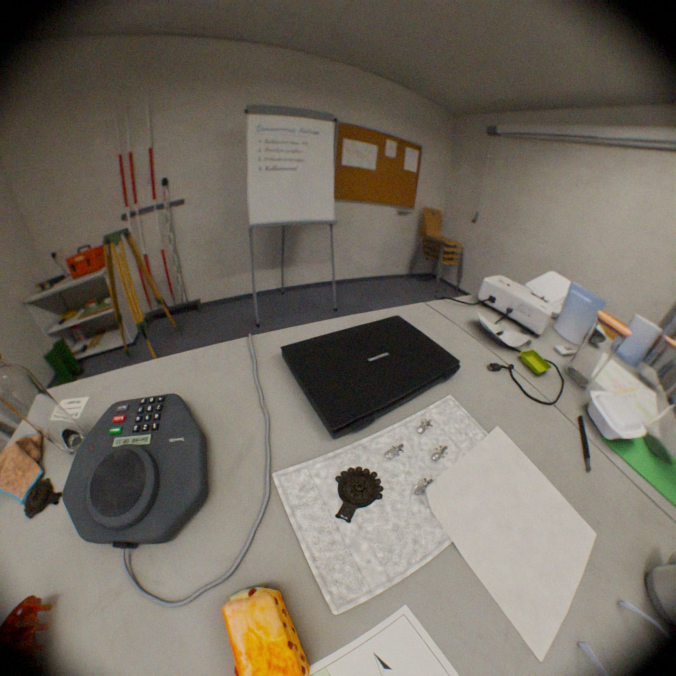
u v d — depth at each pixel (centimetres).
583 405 35.1
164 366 40.2
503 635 8.5
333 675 7.6
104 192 100.0
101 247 109.6
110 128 74.1
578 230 122.0
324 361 41.7
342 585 15.3
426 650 9.0
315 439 31.4
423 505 23.1
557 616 8.1
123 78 56.9
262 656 7.1
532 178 142.9
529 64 58.1
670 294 62.4
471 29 50.2
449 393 39.8
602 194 89.0
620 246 90.5
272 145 120.2
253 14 52.3
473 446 29.9
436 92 137.2
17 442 13.6
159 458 22.2
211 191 151.0
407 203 240.0
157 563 13.4
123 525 13.4
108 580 9.8
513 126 125.5
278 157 127.0
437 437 31.6
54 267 101.5
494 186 188.0
